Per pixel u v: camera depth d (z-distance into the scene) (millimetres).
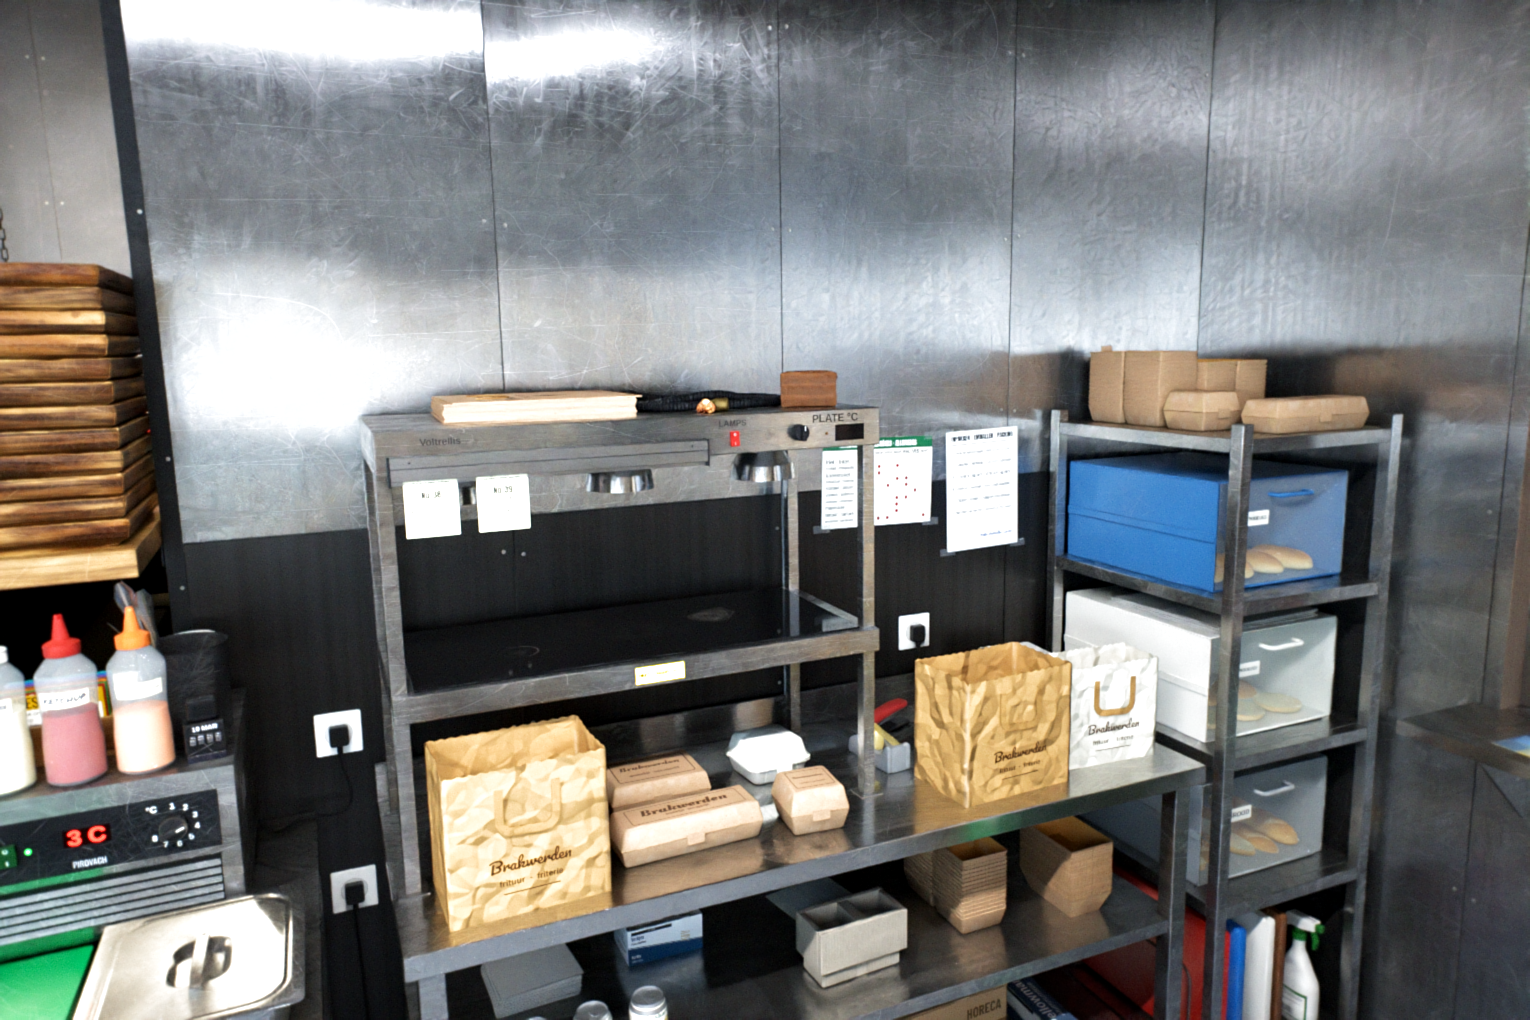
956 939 2151
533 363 2073
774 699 2373
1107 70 2531
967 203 2425
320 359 1917
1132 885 2349
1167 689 2354
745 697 2372
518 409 1702
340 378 1935
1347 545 2418
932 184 2381
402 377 1978
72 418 1552
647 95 2090
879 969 2054
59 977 1472
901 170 2344
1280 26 2473
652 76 2089
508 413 1699
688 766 2031
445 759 1725
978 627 2612
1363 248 2325
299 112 1848
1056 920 2214
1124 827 2521
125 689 1505
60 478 1557
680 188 2144
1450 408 2178
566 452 1664
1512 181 2037
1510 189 2041
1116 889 2333
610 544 2191
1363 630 2399
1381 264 2290
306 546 1952
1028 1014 2364
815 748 2274
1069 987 2546
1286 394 2534
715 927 2210
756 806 1864
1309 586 2253
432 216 1960
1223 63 2628
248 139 1822
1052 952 2101
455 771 1736
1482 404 2119
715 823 1828
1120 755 2179
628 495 2192
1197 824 2306
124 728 1516
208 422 1858
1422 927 2331
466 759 1741
